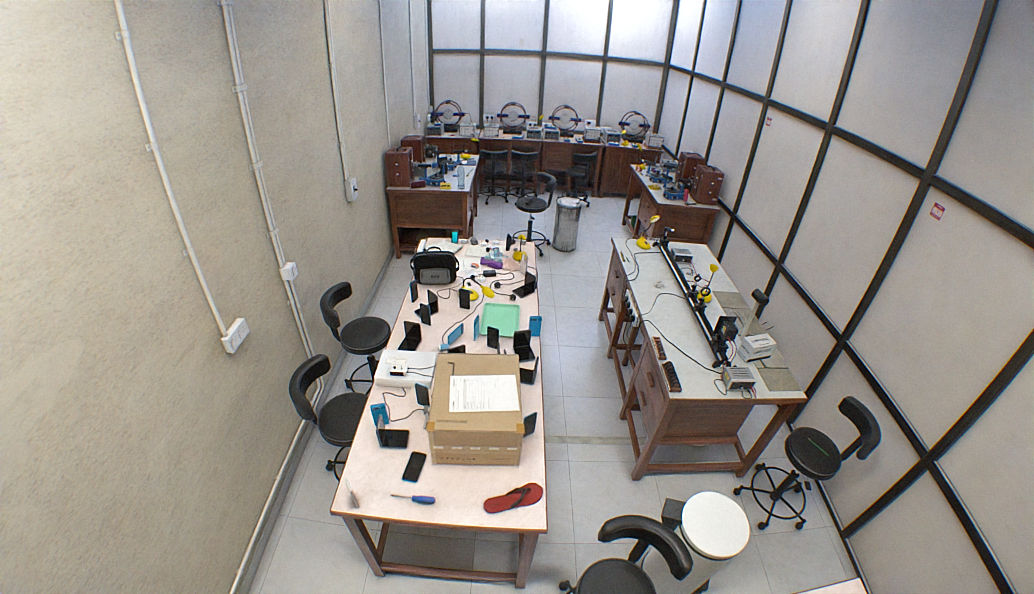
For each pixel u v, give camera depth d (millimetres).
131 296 1291
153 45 1216
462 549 2285
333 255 3228
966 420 1454
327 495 2517
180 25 1325
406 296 2817
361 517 1585
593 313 4169
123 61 1099
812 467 2011
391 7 3967
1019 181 1205
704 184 4235
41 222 900
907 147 1883
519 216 5965
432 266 2851
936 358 1702
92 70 984
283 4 2035
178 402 1556
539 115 6477
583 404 3220
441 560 2225
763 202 3552
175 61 1348
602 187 6564
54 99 874
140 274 1331
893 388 1994
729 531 1685
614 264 3576
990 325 1383
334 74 2846
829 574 2013
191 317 1642
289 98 2300
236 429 1988
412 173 4492
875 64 2043
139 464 1308
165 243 1454
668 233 4590
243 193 1971
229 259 1903
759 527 2302
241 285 2022
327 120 2873
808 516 2354
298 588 2016
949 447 1544
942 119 1608
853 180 2377
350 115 3296
